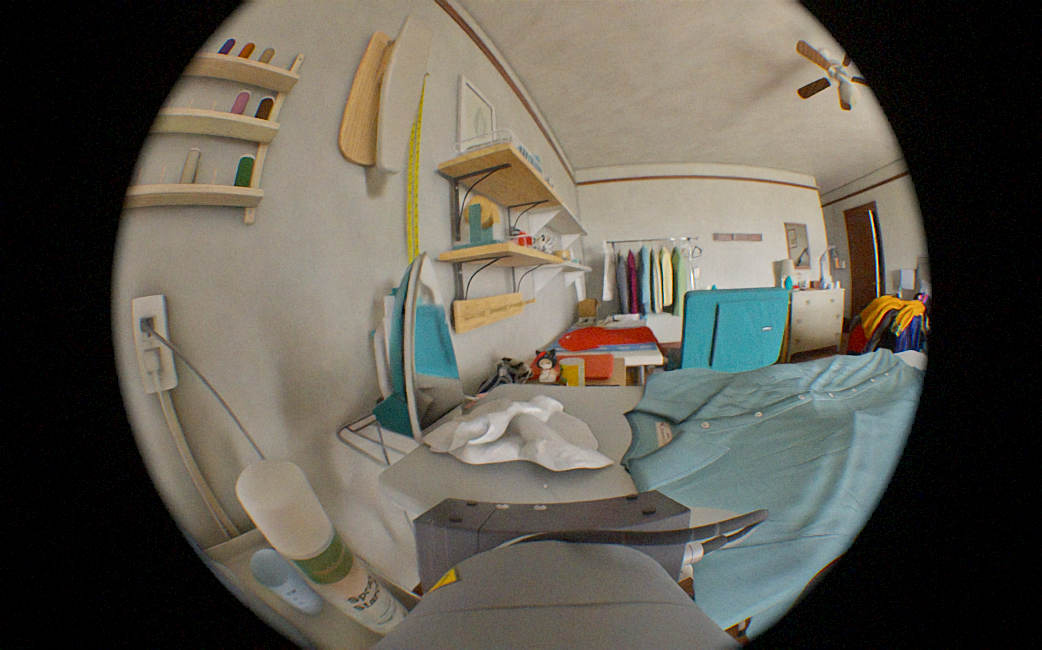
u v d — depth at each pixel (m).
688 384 0.410
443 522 0.080
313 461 0.321
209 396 0.162
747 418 0.249
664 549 0.062
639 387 0.467
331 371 0.406
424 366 0.377
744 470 0.166
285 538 0.066
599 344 1.455
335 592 0.070
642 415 0.357
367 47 0.365
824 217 2.475
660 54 1.051
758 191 2.442
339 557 0.095
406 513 0.472
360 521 0.367
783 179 2.215
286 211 0.316
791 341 2.071
